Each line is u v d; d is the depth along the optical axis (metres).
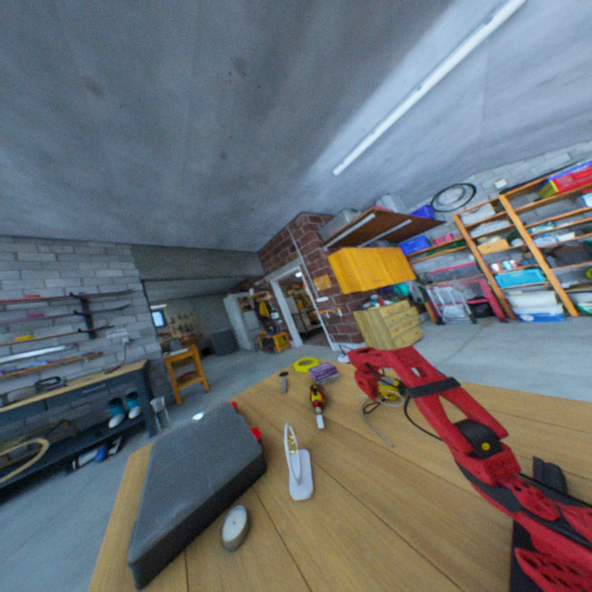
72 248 1.942
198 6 0.709
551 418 0.284
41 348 1.586
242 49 0.850
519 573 0.143
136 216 1.824
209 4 0.710
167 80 0.896
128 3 0.669
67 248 1.917
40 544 0.791
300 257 2.706
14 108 0.873
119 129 1.055
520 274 2.144
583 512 0.135
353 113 1.275
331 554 0.189
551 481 0.197
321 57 0.941
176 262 2.587
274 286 3.530
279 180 1.775
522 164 2.205
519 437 0.266
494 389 0.376
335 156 1.631
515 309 2.085
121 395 1.789
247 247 3.326
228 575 0.191
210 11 0.727
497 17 0.911
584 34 1.008
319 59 0.947
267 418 0.455
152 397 1.866
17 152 1.054
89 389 1.331
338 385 0.540
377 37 0.914
